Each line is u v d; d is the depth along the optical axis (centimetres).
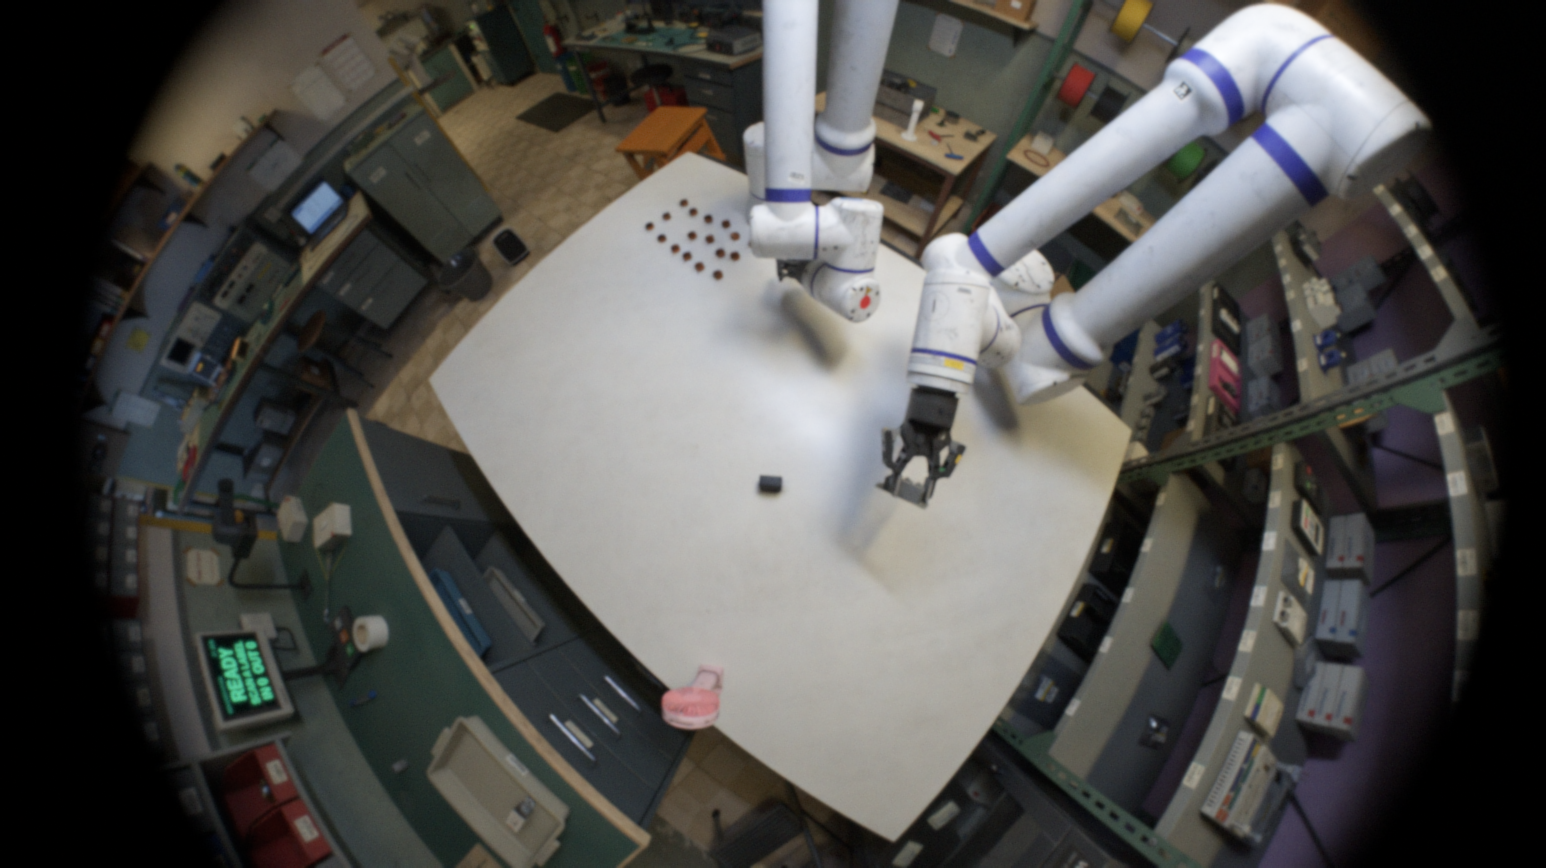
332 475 63.3
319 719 37.9
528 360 87.7
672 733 84.4
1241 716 26.2
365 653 49.9
